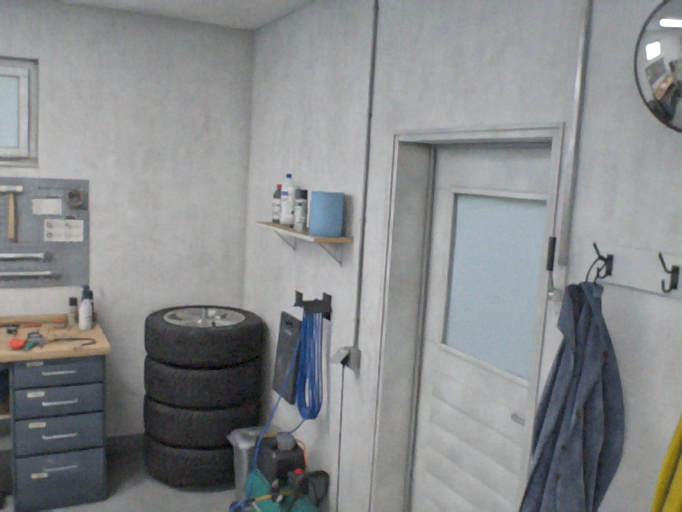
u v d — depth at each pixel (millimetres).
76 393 3251
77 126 3614
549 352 1840
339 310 3010
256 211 3997
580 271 1712
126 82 3702
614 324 1638
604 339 1553
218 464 3547
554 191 1809
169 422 3495
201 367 3534
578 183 1739
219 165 4031
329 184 3089
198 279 4074
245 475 3408
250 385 3649
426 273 2682
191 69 3864
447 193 2555
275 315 3732
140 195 3832
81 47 3563
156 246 3920
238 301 4221
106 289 3818
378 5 2664
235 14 3583
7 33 3383
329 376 3112
